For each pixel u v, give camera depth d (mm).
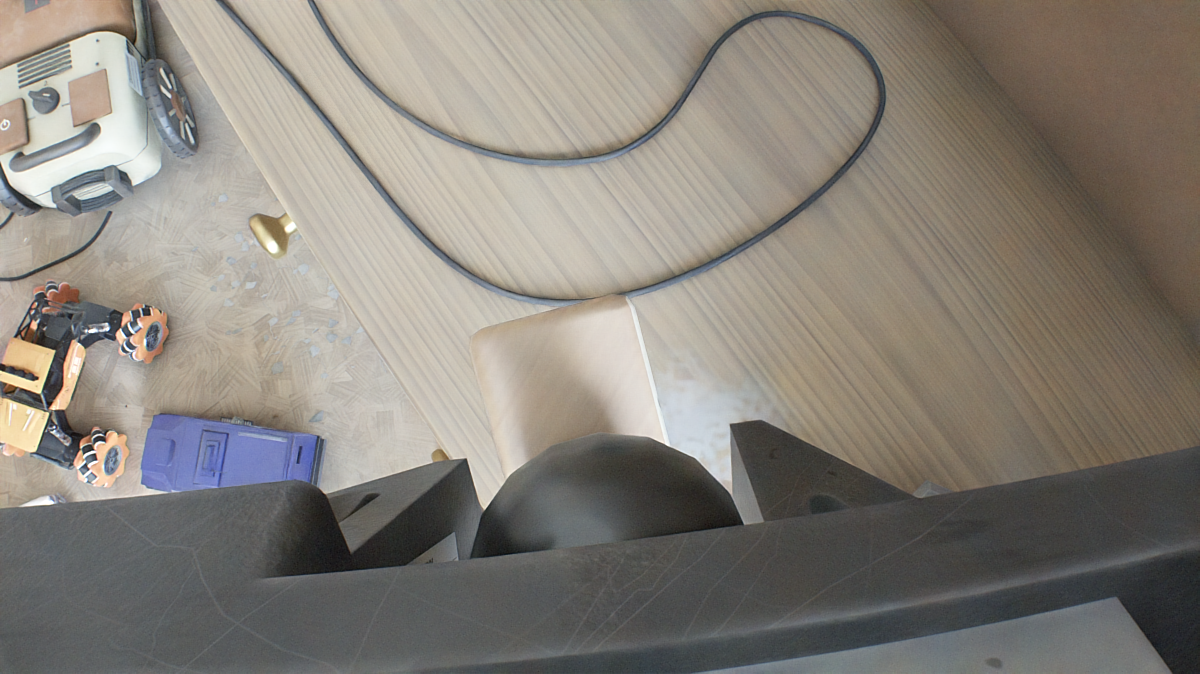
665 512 69
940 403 341
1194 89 288
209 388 1095
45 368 911
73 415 1067
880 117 369
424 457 1099
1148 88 308
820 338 344
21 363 908
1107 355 354
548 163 349
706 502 72
